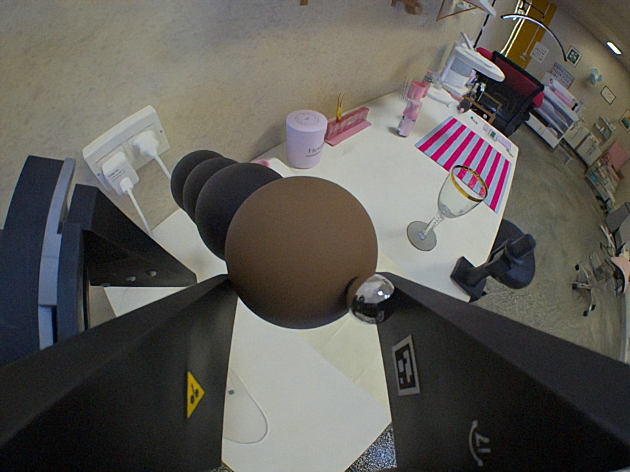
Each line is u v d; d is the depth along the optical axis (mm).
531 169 2100
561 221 1754
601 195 2651
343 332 355
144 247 93
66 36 81
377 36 459
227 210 106
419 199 502
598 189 2650
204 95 302
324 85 490
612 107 1753
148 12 139
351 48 443
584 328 1166
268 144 511
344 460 258
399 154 569
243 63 305
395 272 412
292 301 69
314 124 419
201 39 223
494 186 572
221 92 321
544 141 2800
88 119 179
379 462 782
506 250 300
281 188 75
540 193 1894
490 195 548
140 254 88
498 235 807
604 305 1308
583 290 1360
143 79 206
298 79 421
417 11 369
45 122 126
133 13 126
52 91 112
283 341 340
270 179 117
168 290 351
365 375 326
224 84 313
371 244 79
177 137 320
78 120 167
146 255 93
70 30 80
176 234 400
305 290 68
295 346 338
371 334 357
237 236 73
